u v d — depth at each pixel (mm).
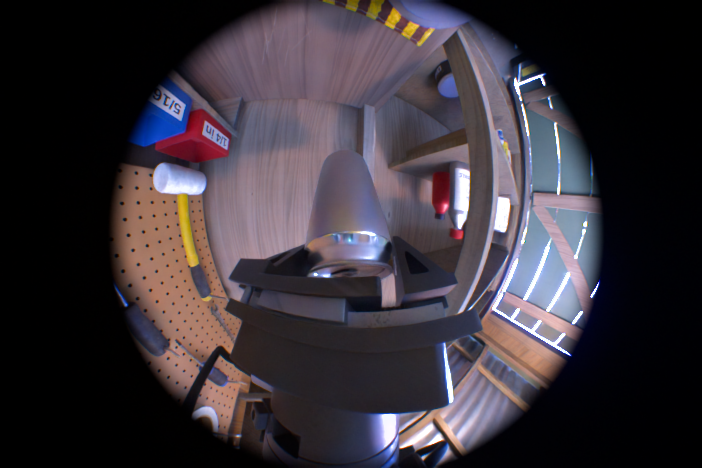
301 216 338
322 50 84
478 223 122
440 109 325
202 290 142
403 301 64
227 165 218
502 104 147
